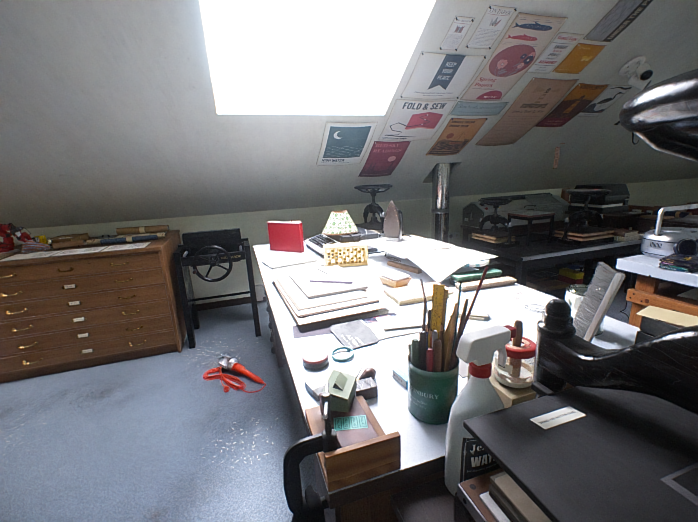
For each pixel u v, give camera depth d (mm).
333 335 1120
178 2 1585
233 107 2293
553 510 360
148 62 1822
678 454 392
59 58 1705
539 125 3181
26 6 1474
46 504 1477
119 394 2229
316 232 3818
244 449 1726
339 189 3504
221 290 3636
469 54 2231
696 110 224
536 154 3704
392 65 2380
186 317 2752
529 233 3234
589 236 3246
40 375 2488
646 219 3431
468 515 503
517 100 2750
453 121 2848
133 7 1564
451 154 3324
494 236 3258
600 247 3135
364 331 1122
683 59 2740
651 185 5353
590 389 546
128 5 1553
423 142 3045
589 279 3516
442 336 733
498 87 2559
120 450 1758
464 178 3871
